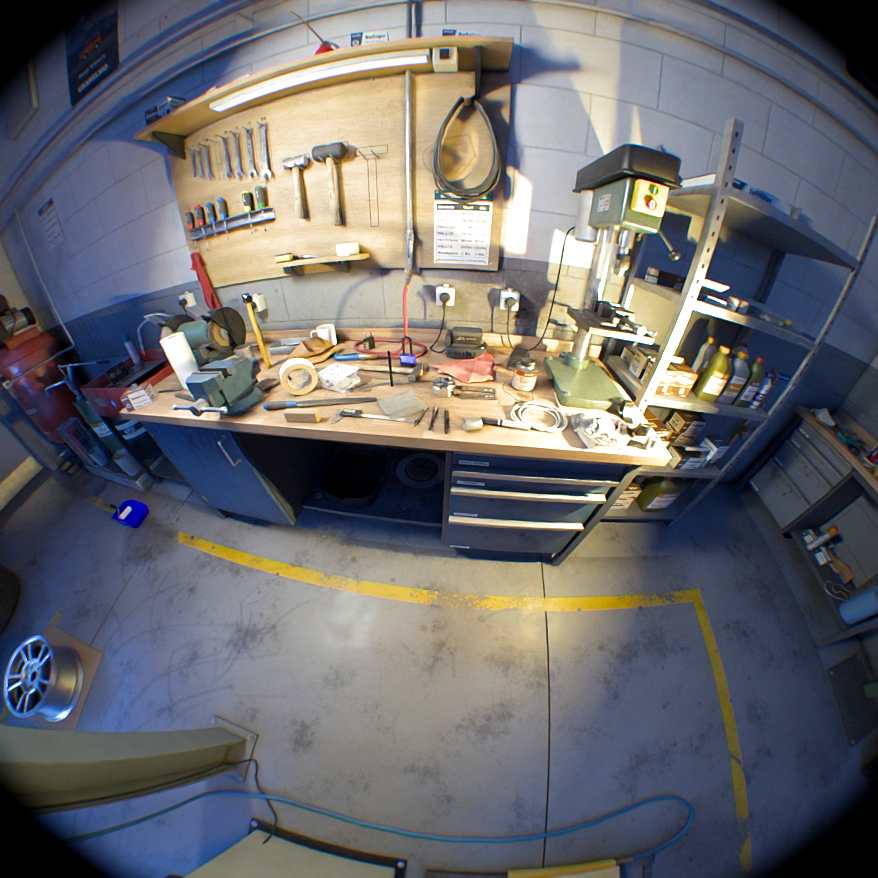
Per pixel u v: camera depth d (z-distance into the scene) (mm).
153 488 1546
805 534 1012
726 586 1053
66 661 520
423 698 819
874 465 619
